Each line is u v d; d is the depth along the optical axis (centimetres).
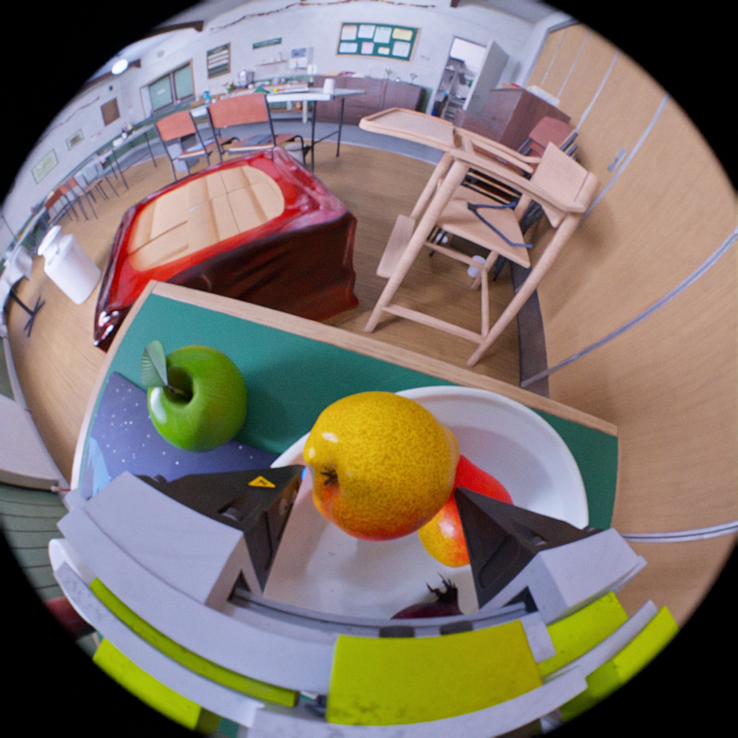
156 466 14.5
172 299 20.9
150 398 10.9
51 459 41.2
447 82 294.6
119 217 116.5
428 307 113.9
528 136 73.7
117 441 14.1
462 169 39.0
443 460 8.3
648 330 37.5
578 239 72.2
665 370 30.1
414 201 153.1
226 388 13.0
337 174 156.8
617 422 44.9
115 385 15.9
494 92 91.9
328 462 9.6
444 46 98.1
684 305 22.9
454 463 9.3
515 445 16.2
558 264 87.6
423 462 7.8
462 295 121.3
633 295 43.7
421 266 124.4
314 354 21.2
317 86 173.9
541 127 57.4
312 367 20.8
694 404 18.5
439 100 333.0
